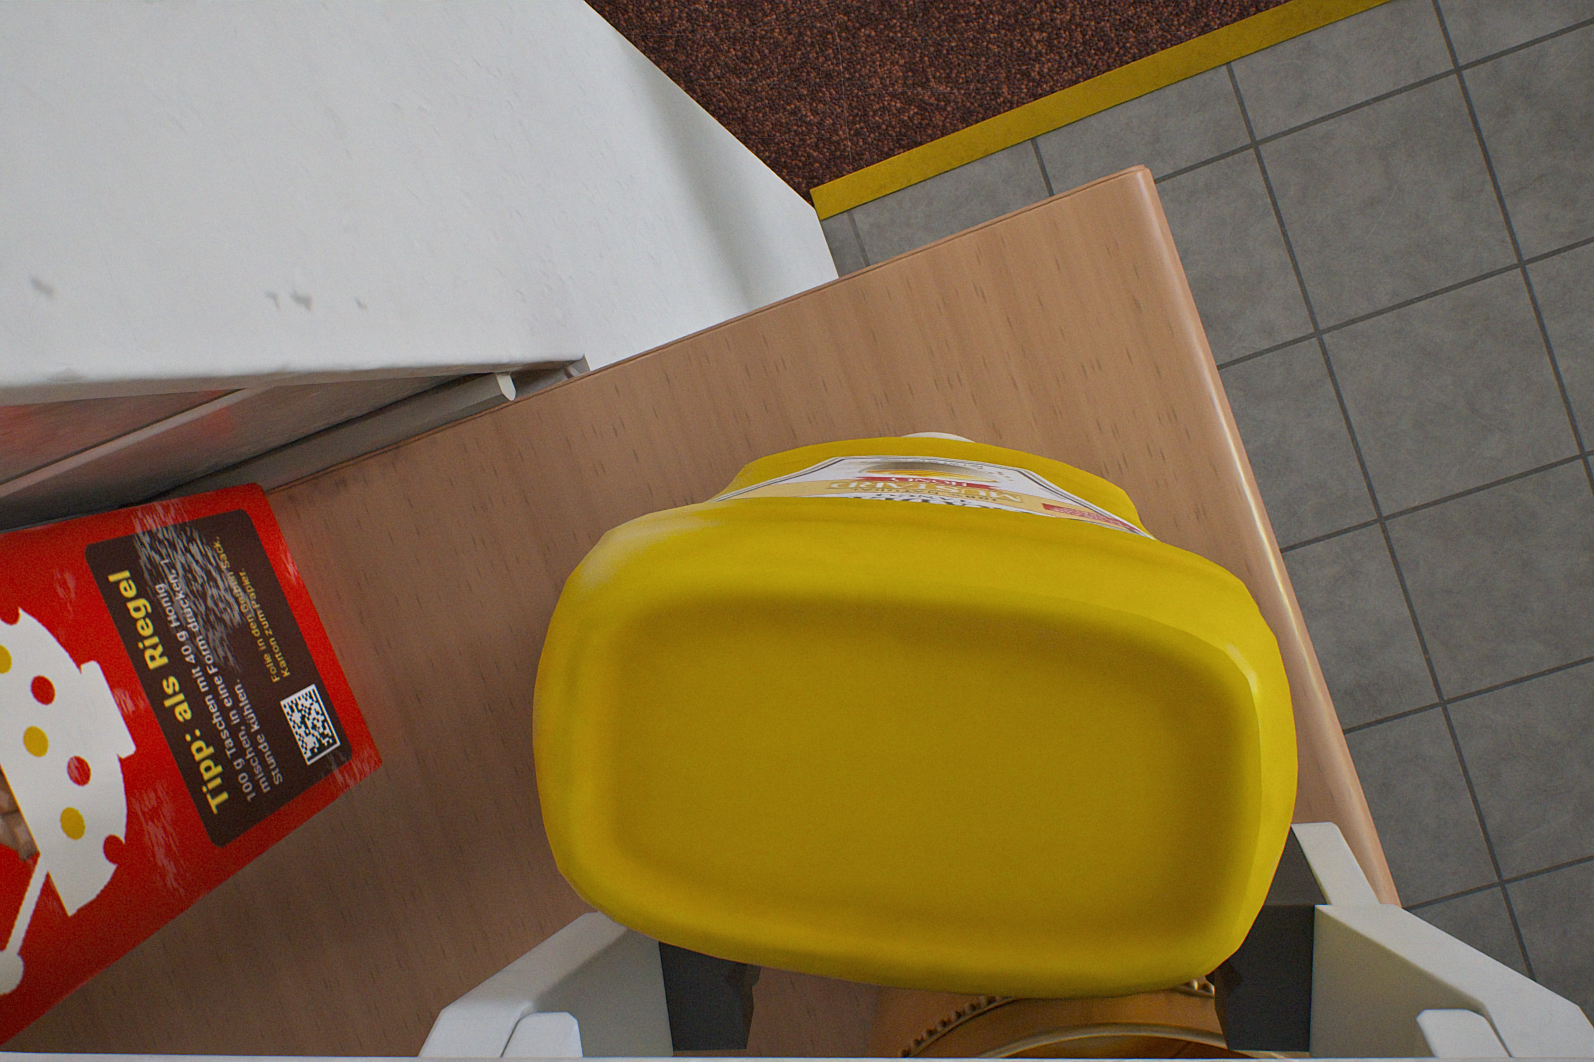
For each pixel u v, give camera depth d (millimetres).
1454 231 1070
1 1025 168
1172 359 248
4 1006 169
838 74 1123
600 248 350
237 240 168
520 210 291
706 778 118
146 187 152
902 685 115
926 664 114
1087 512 166
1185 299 248
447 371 232
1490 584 1096
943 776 115
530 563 270
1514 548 1090
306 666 265
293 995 288
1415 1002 120
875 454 206
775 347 258
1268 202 1087
